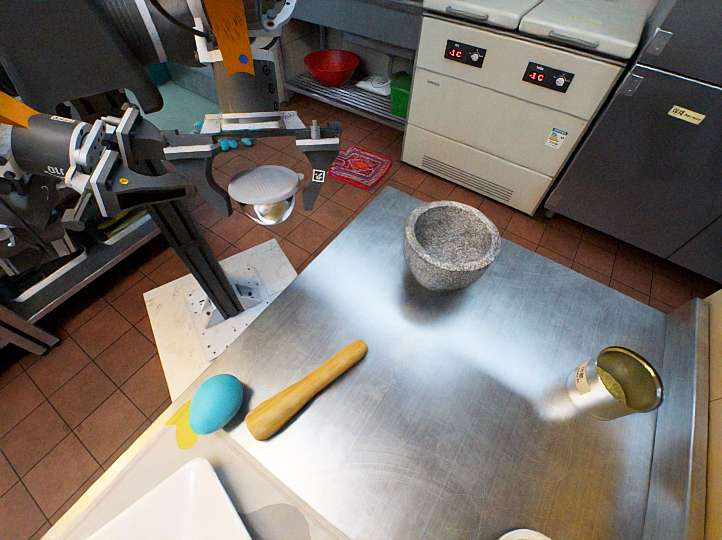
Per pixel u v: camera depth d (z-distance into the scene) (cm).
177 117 244.4
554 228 183.1
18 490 101.8
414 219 50.0
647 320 51.8
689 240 139.5
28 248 39.4
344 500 36.5
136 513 33.3
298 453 39.2
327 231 176.4
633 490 37.5
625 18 130.8
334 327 49.6
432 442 40.4
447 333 49.5
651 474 38.3
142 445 39.1
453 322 50.7
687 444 35.7
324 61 249.8
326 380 42.2
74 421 115.4
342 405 42.8
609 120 127.0
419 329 49.8
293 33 237.3
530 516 35.9
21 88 33.6
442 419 42.0
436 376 45.5
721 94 102.8
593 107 132.2
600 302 53.7
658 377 38.6
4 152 24.3
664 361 47.1
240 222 178.7
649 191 135.5
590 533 34.9
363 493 36.9
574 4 139.9
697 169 120.4
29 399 119.2
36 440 111.0
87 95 37.2
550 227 183.5
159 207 55.6
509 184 179.0
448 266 44.6
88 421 115.7
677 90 108.9
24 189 29.9
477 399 43.7
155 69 269.3
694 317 45.8
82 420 115.8
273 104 28.8
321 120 246.1
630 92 116.8
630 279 162.6
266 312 50.8
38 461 107.1
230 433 40.3
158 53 39.7
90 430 113.9
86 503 35.2
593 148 137.2
